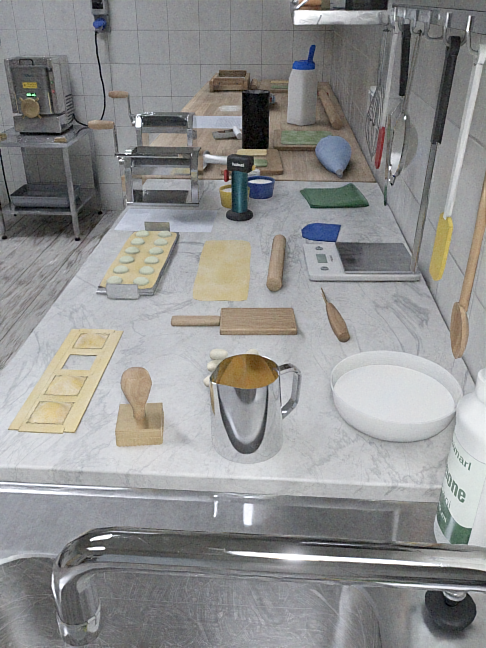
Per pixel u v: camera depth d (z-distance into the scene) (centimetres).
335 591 60.5
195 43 388.8
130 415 77.9
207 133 248.0
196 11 379.9
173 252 133.7
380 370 85.9
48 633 67.0
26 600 64.3
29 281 336.5
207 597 62.6
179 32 386.3
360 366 86.4
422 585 28.2
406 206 144.0
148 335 101.2
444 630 54.3
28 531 64.4
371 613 57.1
